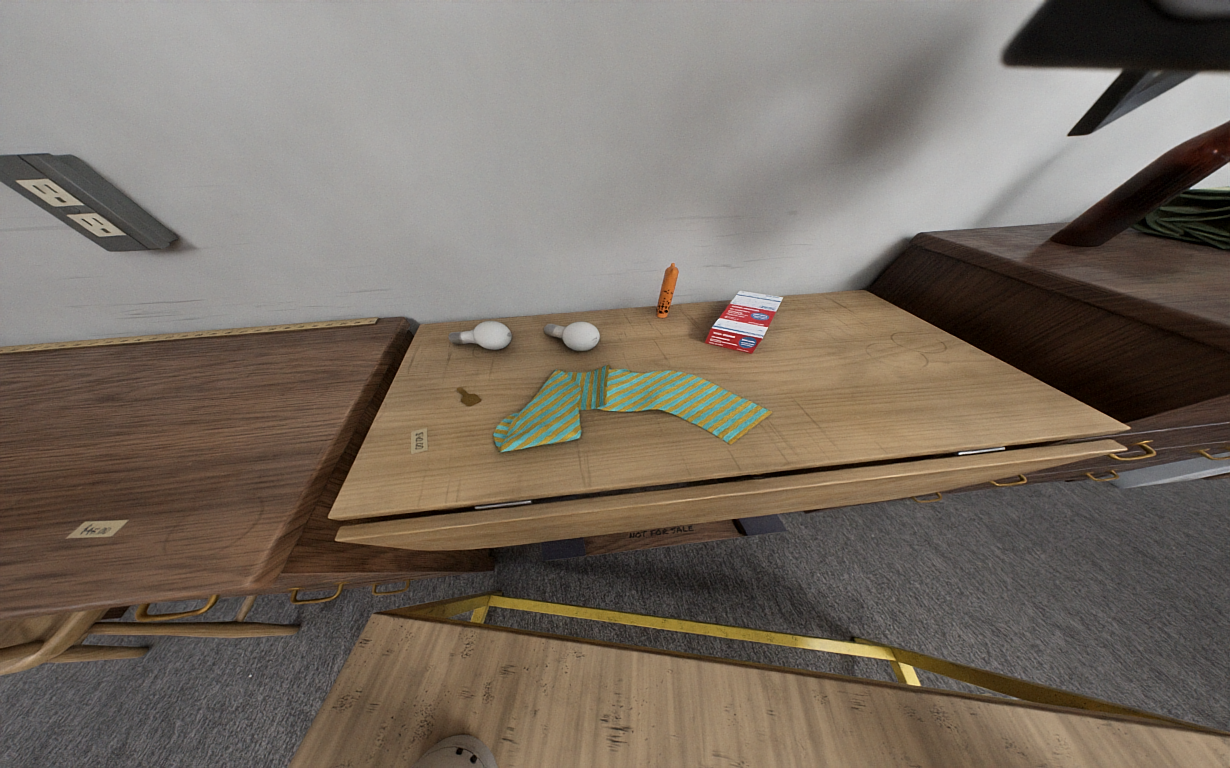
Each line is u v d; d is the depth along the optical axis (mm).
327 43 293
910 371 418
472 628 363
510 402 397
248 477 320
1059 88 388
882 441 335
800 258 573
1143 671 670
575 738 296
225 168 366
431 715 311
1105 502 946
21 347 519
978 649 704
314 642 751
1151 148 466
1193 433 482
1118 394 372
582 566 858
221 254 451
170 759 619
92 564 261
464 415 383
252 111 327
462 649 348
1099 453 343
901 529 905
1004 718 298
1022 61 90
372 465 332
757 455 326
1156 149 469
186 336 530
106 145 337
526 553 887
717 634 645
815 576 822
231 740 636
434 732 302
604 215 463
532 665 337
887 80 362
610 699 315
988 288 468
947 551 858
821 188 464
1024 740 287
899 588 796
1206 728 304
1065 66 92
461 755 270
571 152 390
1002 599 773
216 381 441
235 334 531
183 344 519
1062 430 338
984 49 348
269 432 366
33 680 715
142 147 342
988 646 708
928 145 428
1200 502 937
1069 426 342
